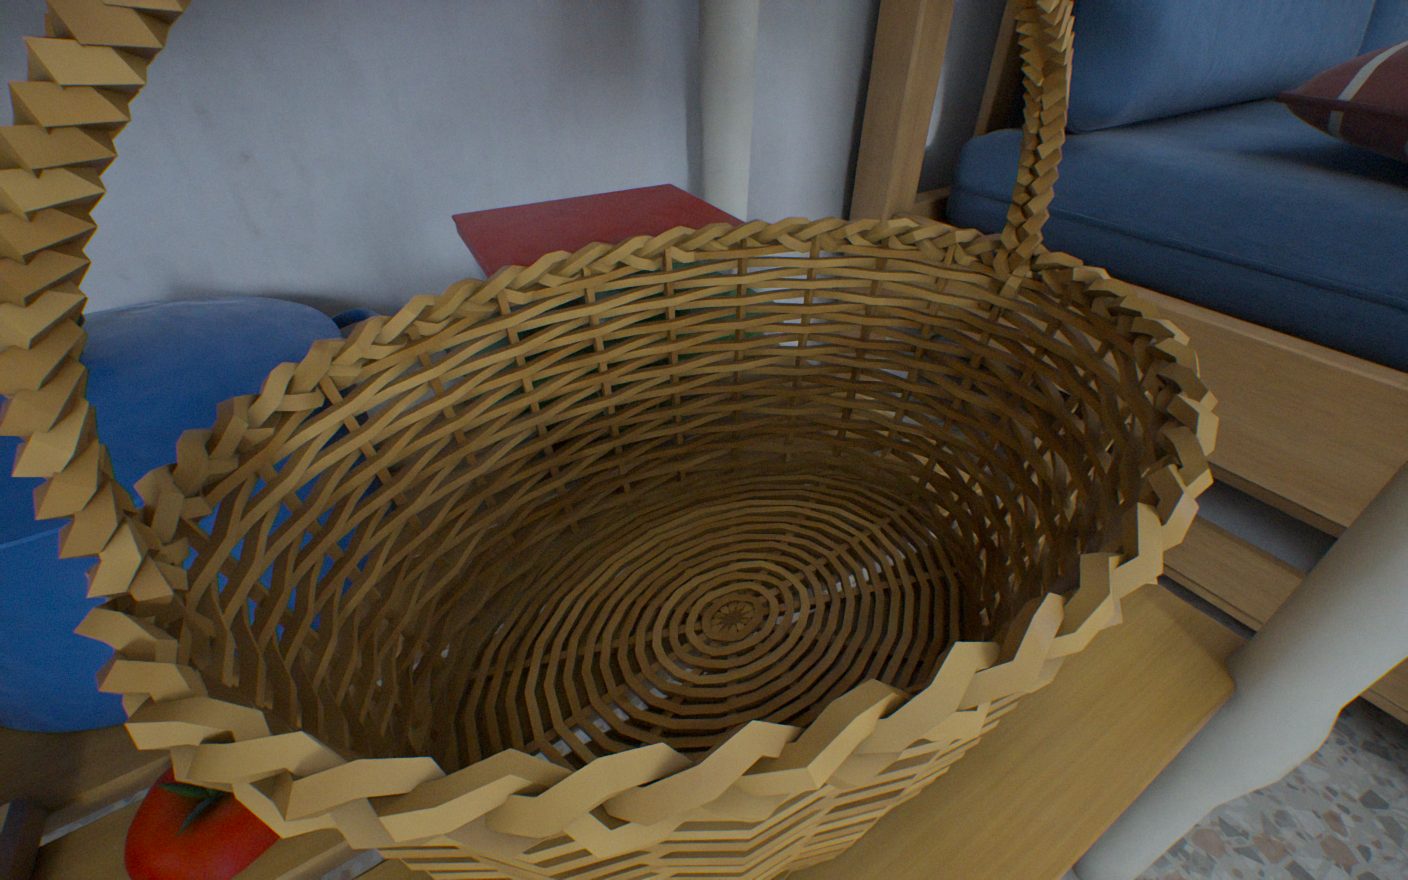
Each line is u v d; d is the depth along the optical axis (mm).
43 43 96
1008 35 693
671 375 395
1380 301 439
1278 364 451
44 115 99
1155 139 615
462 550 321
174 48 387
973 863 253
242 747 114
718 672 321
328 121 448
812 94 657
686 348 392
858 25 644
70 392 119
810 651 334
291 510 230
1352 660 271
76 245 112
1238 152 567
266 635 197
